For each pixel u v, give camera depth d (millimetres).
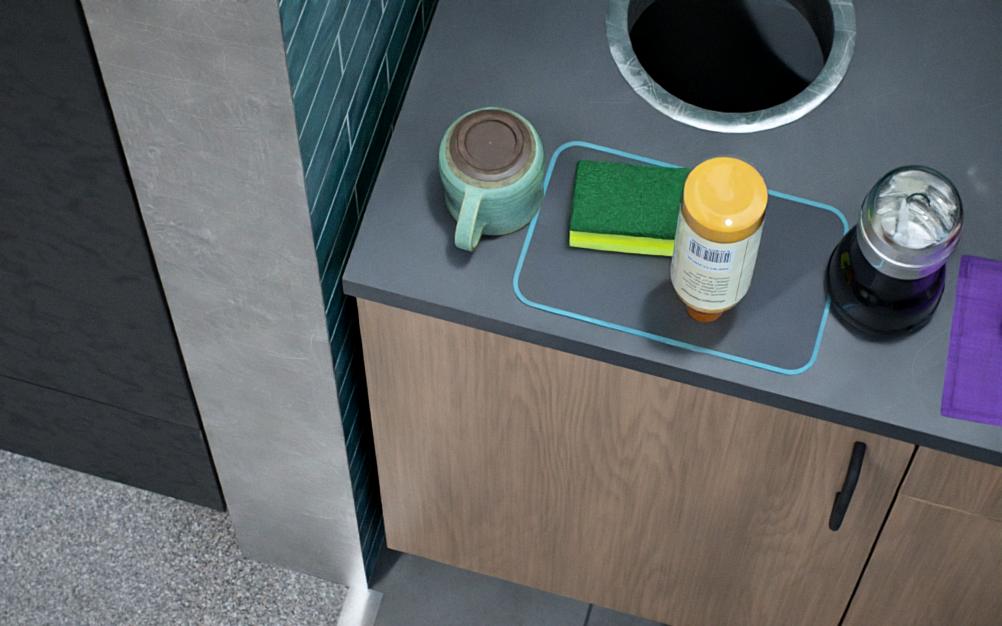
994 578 2366
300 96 1856
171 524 2930
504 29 2209
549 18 2214
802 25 2524
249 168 1949
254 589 2898
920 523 2292
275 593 2896
